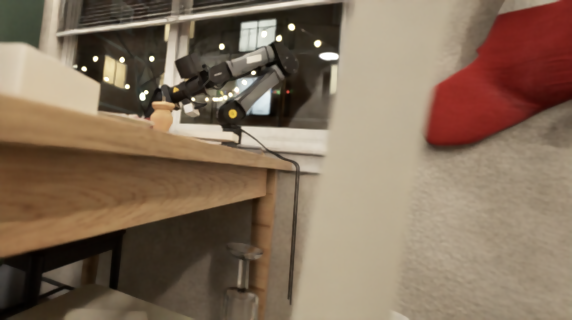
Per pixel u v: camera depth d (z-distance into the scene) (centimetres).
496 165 92.4
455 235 93.8
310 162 112.0
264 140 131.1
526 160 90.8
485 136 90.6
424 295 95.3
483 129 90.5
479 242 92.1
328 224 14.5
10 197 25.2
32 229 27.1
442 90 95.1
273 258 114.7
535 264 89.1
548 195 89.3
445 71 99.0
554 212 88.8
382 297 13.3
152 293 135.1
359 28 14.9
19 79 24.4
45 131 20.9
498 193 91.7
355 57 14.8
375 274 13.5
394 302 13.1
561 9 86.8
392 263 13.3
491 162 92.7
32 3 182.3
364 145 14.2
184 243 131.2
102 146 25.7
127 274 141.8
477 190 93.1
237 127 104.8
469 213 93.2
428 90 13.5
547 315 88.4
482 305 91.3
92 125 24.6
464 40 98.4
